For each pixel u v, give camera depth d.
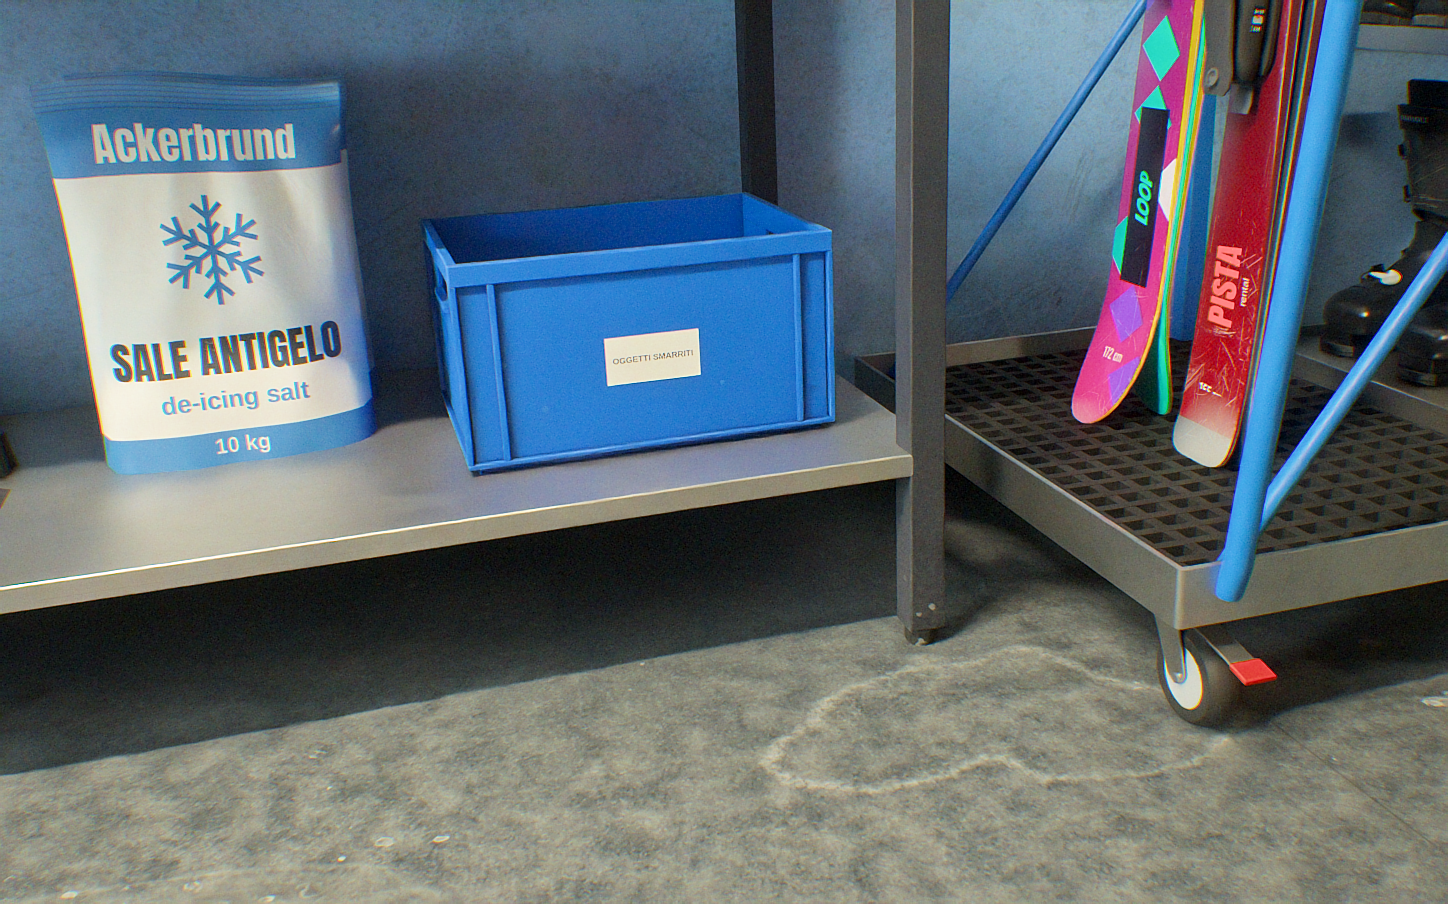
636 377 1.435
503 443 1.409
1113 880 1.118
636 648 1.526
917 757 1.298
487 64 1.758
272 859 1.190
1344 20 1.006
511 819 1.230
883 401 1.844
